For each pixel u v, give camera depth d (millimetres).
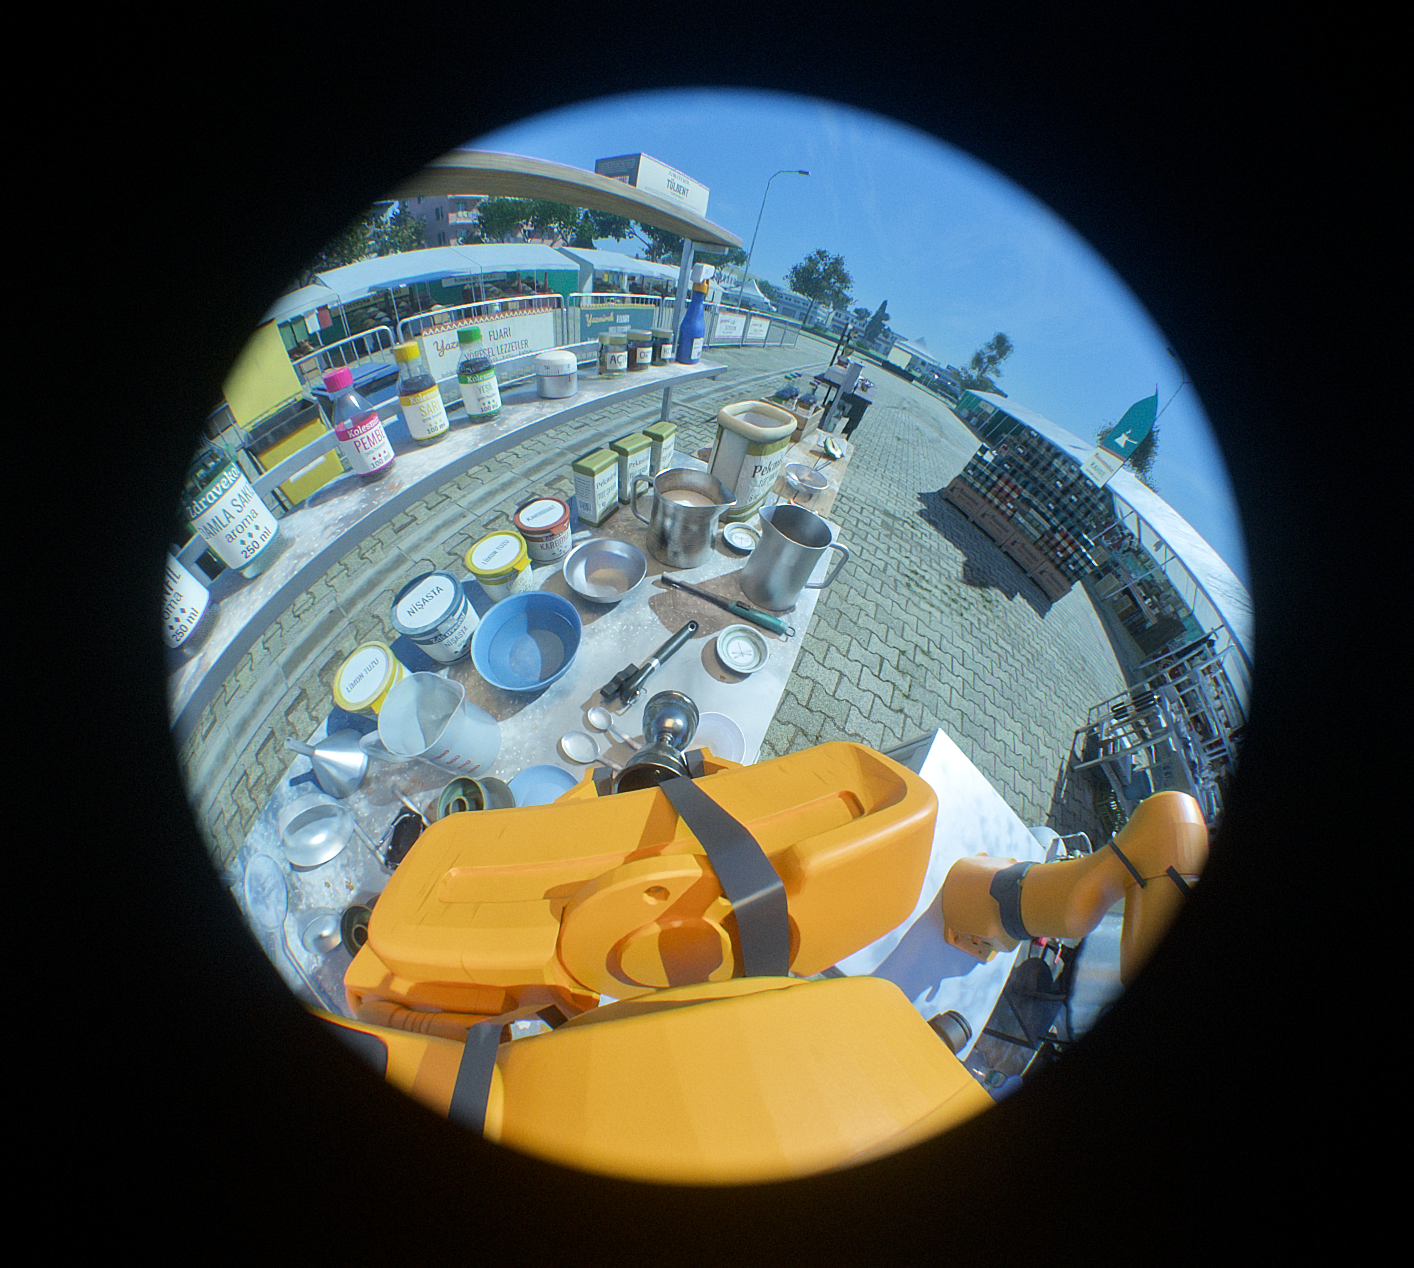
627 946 57
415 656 413
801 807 98
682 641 511
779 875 66
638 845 87
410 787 315
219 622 97
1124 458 2027
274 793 220
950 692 1659
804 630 608
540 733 407
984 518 3202
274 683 817
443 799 288
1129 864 138
